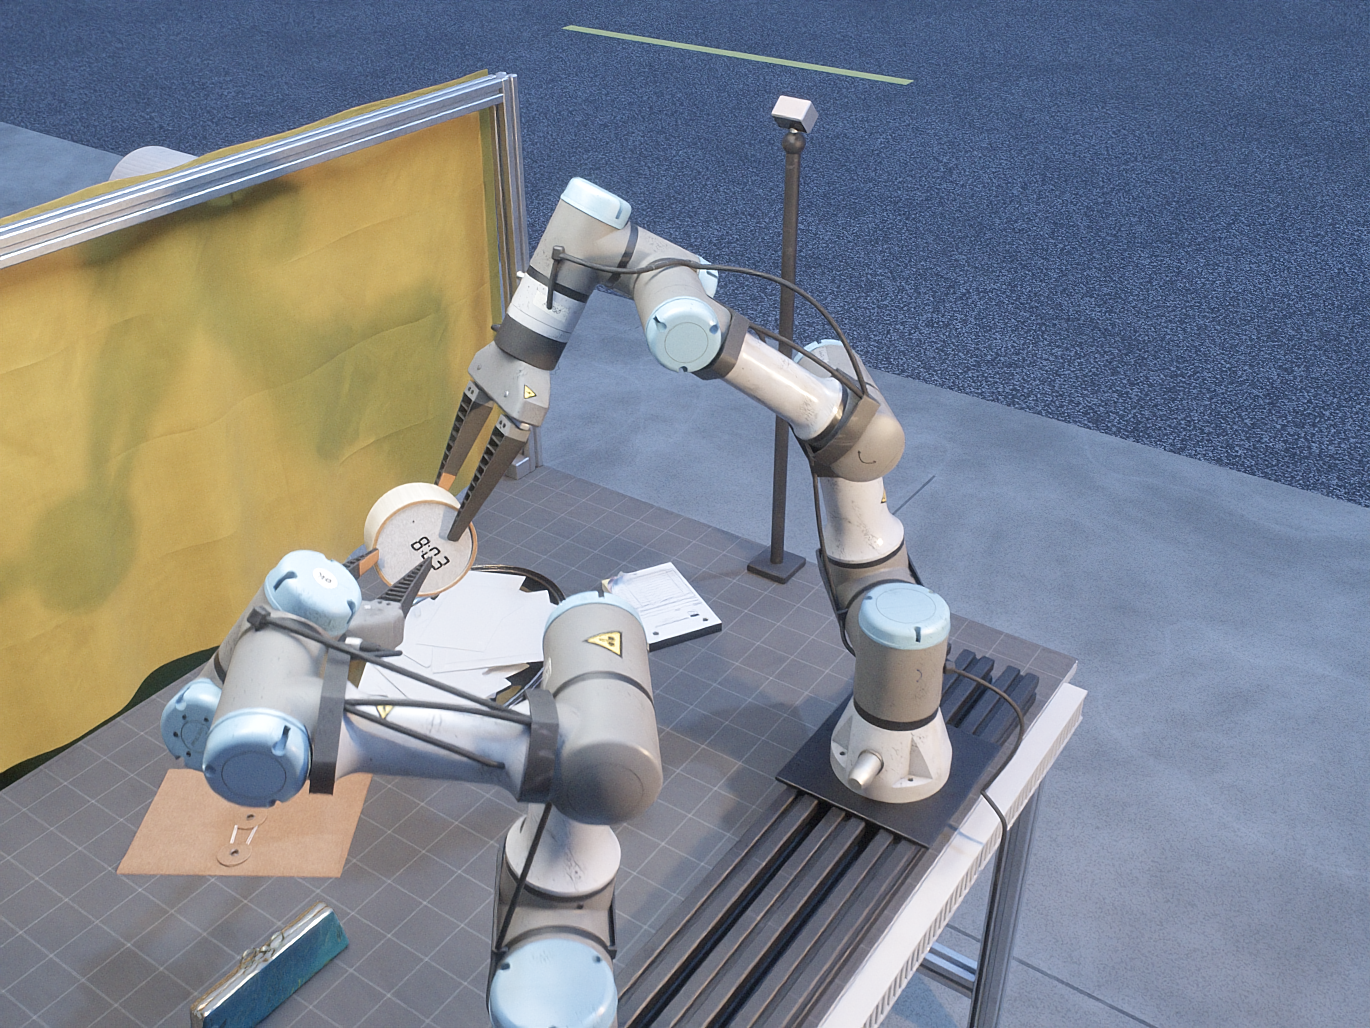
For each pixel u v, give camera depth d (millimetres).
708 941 1279
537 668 1657
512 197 1841
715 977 1223
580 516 1960
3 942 1300
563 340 1234
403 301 1800
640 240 1218
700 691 1621
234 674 840
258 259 1578
